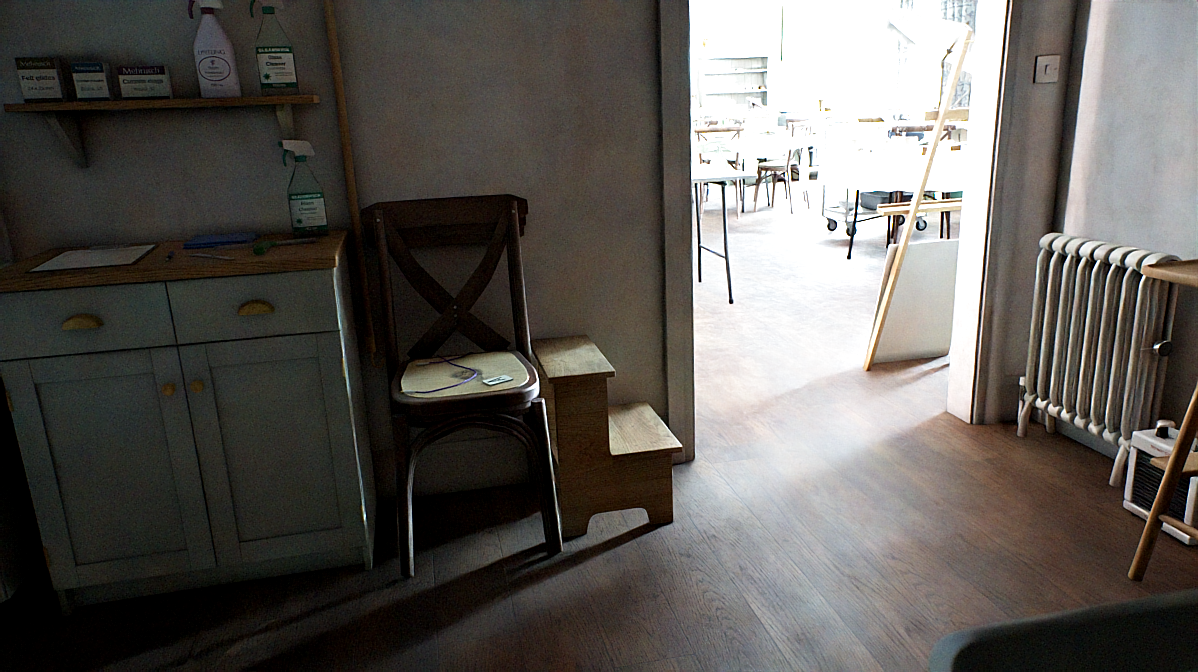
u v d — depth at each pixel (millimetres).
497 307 2715
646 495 2529
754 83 11598
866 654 1944
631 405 2824
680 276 2797
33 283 1990
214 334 2113
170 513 2212
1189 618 550
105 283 2021
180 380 2124
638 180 2706
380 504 2764
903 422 3248
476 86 2530
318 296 2141
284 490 2259
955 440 3068
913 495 2675
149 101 2212
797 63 11705
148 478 2177
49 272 2036
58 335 2040
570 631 2068
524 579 2298
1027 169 2986
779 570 2290
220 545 2254
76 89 2228
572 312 2772
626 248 2755
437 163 2563
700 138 8801
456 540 2517
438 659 1988
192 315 2091
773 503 2658
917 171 5382
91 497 2160
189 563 2249
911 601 2134
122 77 2234
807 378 3779
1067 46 2898
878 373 3806
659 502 2544
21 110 2160
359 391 2525
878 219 8077
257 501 2251
